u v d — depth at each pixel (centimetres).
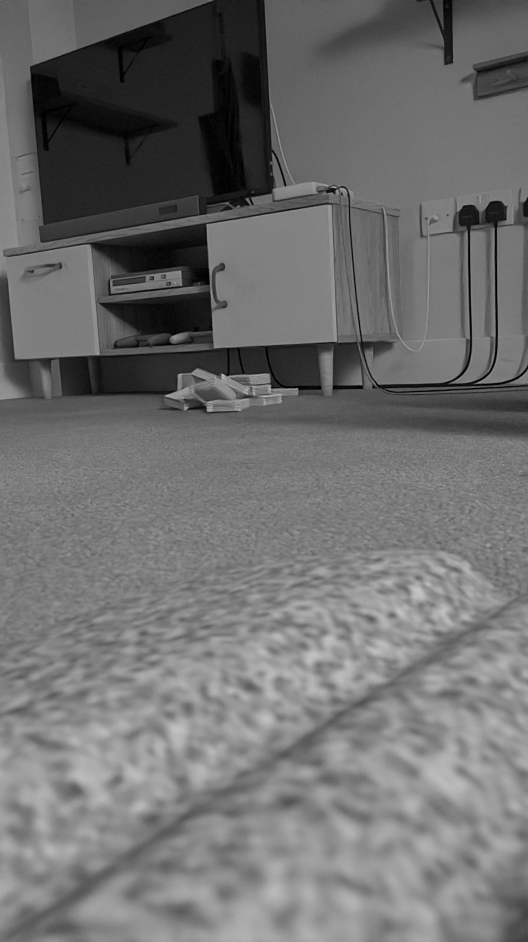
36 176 287.7
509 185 217.0
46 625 41.8
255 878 16.6
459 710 23.9
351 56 236.8
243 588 38.4
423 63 225.3
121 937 14.9
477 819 20.1
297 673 29.2
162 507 72.0
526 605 32.4
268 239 212.2
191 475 89.7
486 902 17.8
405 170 232.5
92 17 289.1
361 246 214.7
